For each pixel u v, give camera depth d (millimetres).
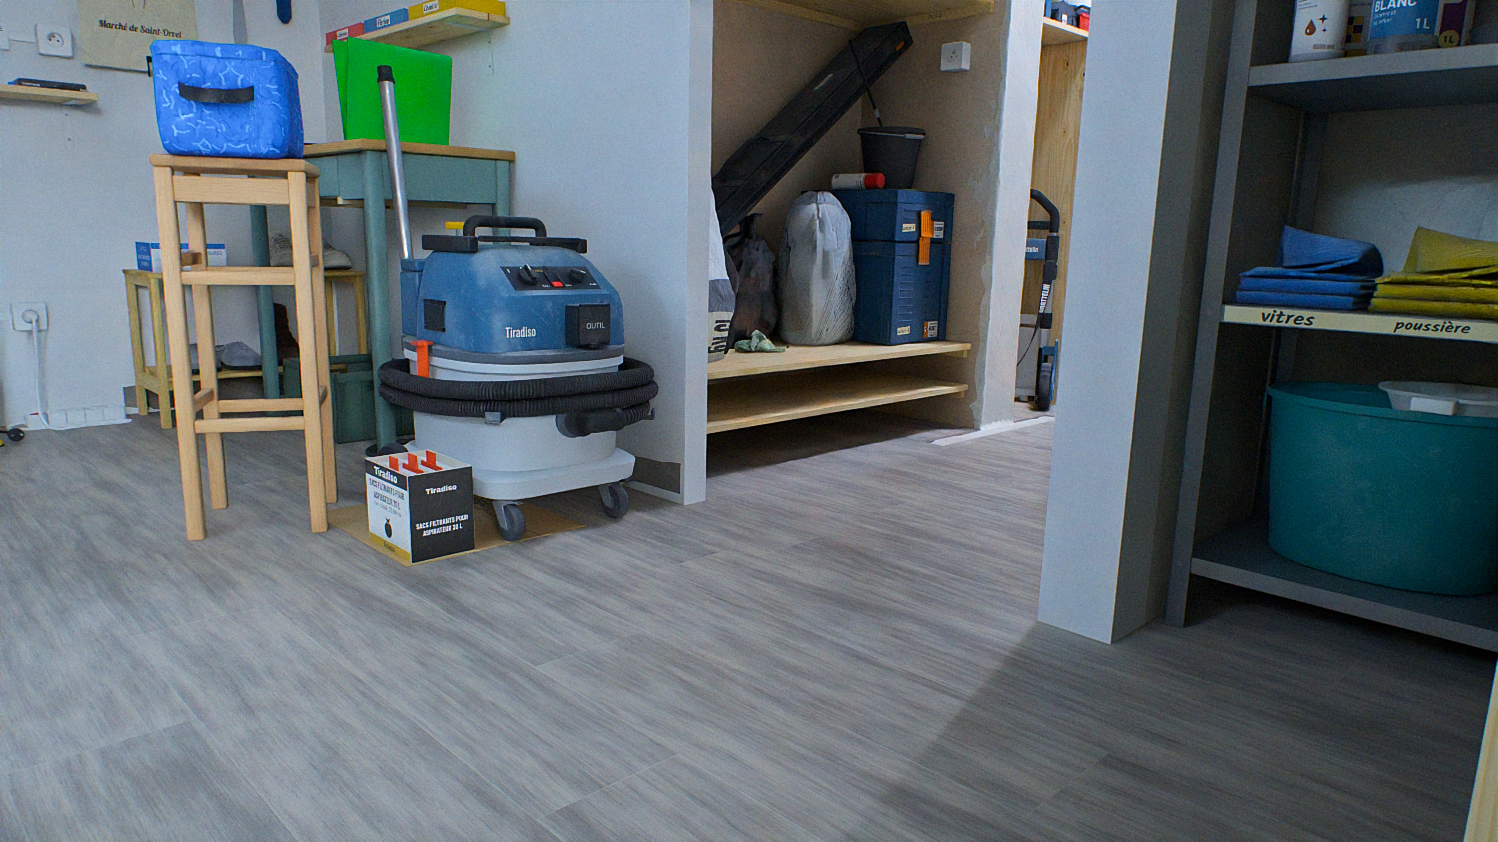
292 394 2919
